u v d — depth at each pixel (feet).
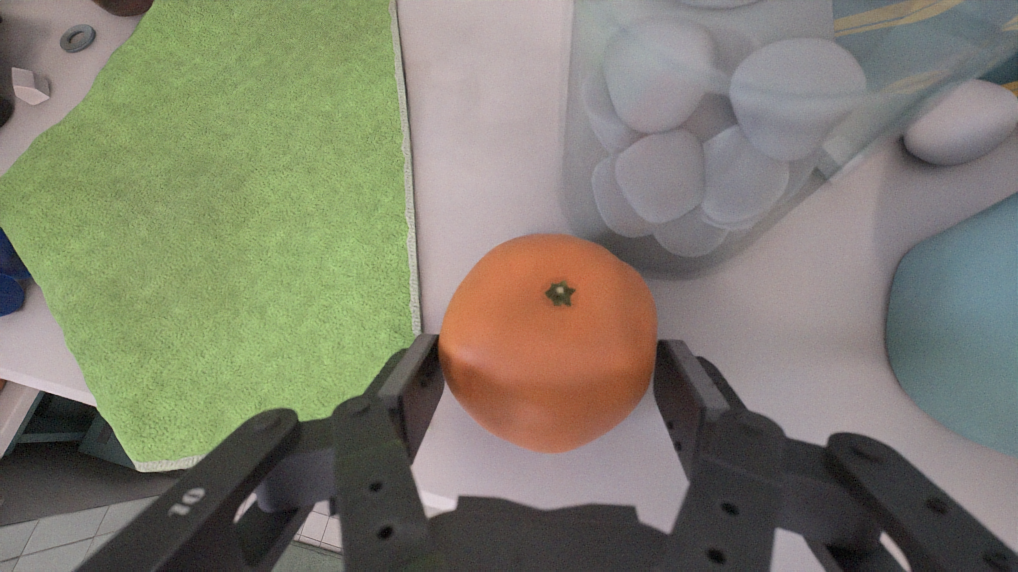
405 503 0.203
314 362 0.520
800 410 0.459
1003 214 0.378
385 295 0.539
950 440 0.437
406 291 0.538
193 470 0.249
